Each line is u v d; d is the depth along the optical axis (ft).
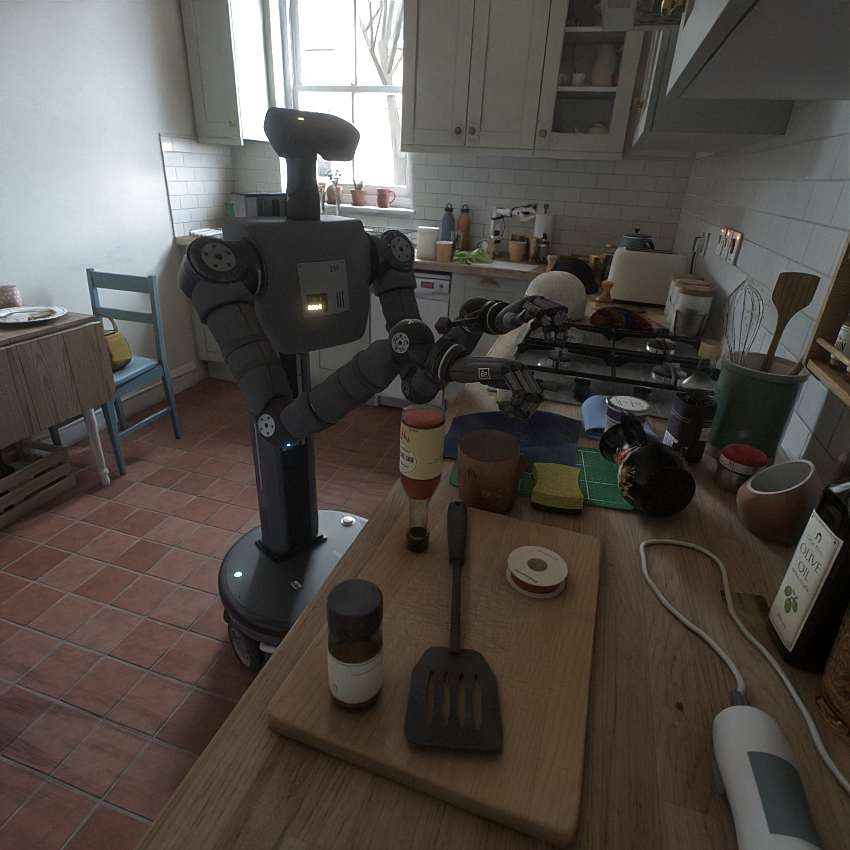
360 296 4.076
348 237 3.867
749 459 2.554
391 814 1.253
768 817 1.135
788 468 2.381
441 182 10.195
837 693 1.469
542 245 9.100
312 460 5.045
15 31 6.963
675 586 2.006
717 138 4.843
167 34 9.225
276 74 10.410
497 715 1.393
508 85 8.334
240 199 3.881
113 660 5.053
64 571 6.102
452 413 3.349
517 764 1.308
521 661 1.585
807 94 2.381
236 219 3.550
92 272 8.158
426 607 1.764
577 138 8.315
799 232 3.510
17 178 7.292
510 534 2.143
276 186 11.230
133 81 8.747
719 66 1.911
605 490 2.586
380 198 10.674
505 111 8.489
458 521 2.114
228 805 1.254
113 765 4.186
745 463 2.554
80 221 8.276
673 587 2.001
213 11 9.229
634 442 2.541
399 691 1.475
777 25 1.396
